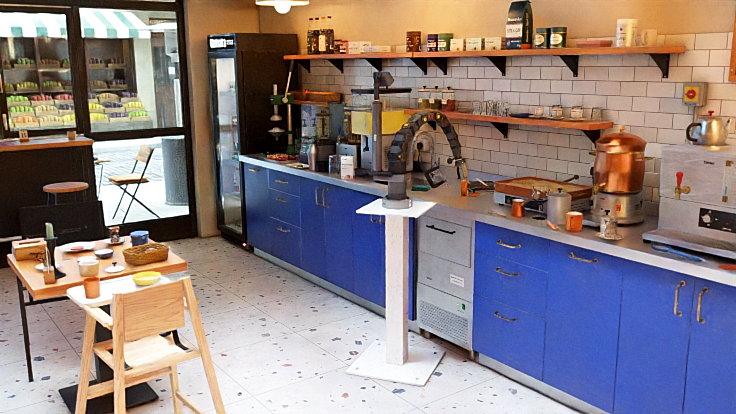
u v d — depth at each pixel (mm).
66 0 5655
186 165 6526
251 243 5938
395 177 3560
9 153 5593
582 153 3741
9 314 4651
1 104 5502
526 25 3796
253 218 5839
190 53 6246
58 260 3299
